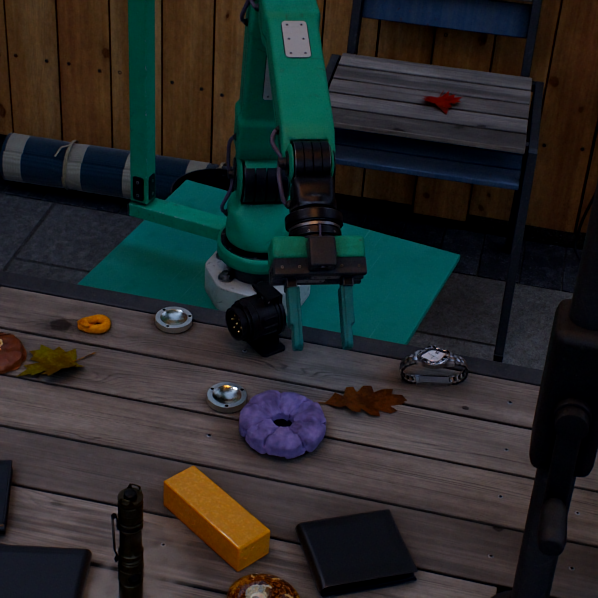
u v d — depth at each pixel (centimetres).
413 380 174.5
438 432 166.7
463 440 165.8
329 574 143.3
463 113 285.4
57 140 351.7
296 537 150.2
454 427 167.7
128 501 132.4
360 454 162.3
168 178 342.7
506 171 283.2
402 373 173.2
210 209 241.4
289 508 154.0
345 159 283.4
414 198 363.5
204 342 179.1
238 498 154.8
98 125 359.4
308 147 160.5
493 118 284.3
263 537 145.4
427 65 304.3
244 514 147.5
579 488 160.4
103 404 167.2
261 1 175.9
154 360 175.2
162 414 166.3
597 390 120.0
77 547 147.0
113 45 345.4
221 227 219.7
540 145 333.8
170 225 222.9
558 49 319.6
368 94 290.3
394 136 293.8
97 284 219.6
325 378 174.2
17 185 355.5
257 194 205.9
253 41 187.4
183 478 151.7
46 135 364.8
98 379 171.3
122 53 346.1
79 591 139.7
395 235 346.4
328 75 300.2
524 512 155.8
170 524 150.7
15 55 353.6
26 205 347.5
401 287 224.4
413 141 292.0
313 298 220.1
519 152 274.6
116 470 157.5
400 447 163.9
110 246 333.9
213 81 345.7
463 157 287.3
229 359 176.3
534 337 312.8
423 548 150.1
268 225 209.5
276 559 147.2
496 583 146.5
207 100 347.8
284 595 141.2
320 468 159.8
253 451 161.6
